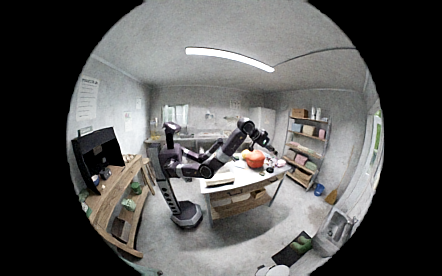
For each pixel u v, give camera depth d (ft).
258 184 3.018
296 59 2.376
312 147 5.417
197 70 5.051
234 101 9.923
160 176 2.330
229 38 2.120
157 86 6.746
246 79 6.573
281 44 1.834
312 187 4.772
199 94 8.591
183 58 3.333
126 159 2.758
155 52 2.100
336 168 3.015
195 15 0.816
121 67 1.621
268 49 2.430
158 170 2.271
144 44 1.251
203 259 1.281
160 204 3.715
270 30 1.297
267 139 1.417
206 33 1.783
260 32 1.538
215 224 3.253
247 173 3.234
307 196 4.102
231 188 2.486
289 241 1.620
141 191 3.428
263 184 3.132
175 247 1.535
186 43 2.193
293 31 0.902
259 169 3.482
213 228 3.008
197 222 2.890
